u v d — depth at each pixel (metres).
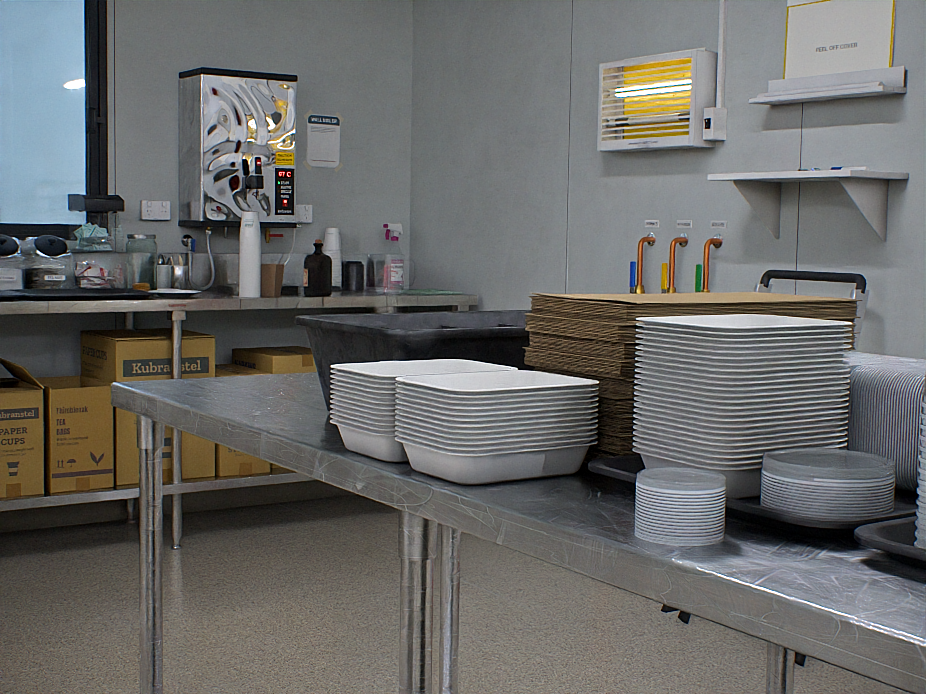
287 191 5.272
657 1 4.489
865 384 1.396
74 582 4.326
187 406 1.955
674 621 4.011
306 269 5.039
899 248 3.701
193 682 3.404
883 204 3.719
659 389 1.364
